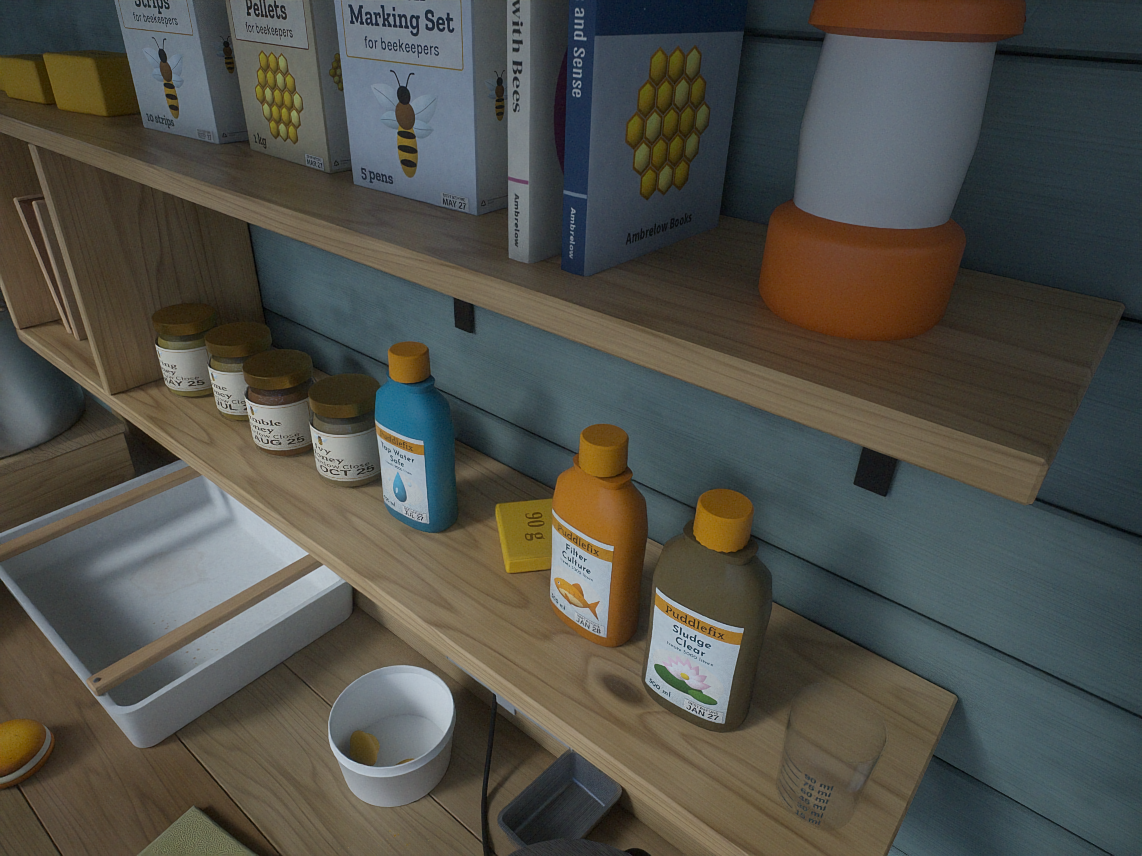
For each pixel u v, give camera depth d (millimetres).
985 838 595
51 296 1080
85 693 988
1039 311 390
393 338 859
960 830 607
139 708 872
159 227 885
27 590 1142
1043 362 334
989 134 419
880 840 461
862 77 307
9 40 1248
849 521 567
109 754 913
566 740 530
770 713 540
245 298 1001
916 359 332
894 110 305
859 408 297
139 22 693
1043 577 490
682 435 640
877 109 307
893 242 325
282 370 767
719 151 478
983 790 579
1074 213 408
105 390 910
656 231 452
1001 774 564
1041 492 472
